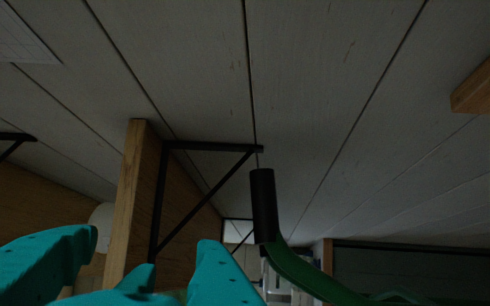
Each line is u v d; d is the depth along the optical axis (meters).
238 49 0.312
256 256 2.266
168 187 0.584
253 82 0.364
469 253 1.689
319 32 0.283
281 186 0.774
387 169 0.610
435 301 0.762
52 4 0.273
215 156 0.604
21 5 0.276
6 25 0.299
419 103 0.383
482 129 0.434
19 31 0.306
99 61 0.345
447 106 0.385
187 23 0.284
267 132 0.488
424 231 1.264
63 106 0.452
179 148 0.560
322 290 0.448
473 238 1.352
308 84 0.360
